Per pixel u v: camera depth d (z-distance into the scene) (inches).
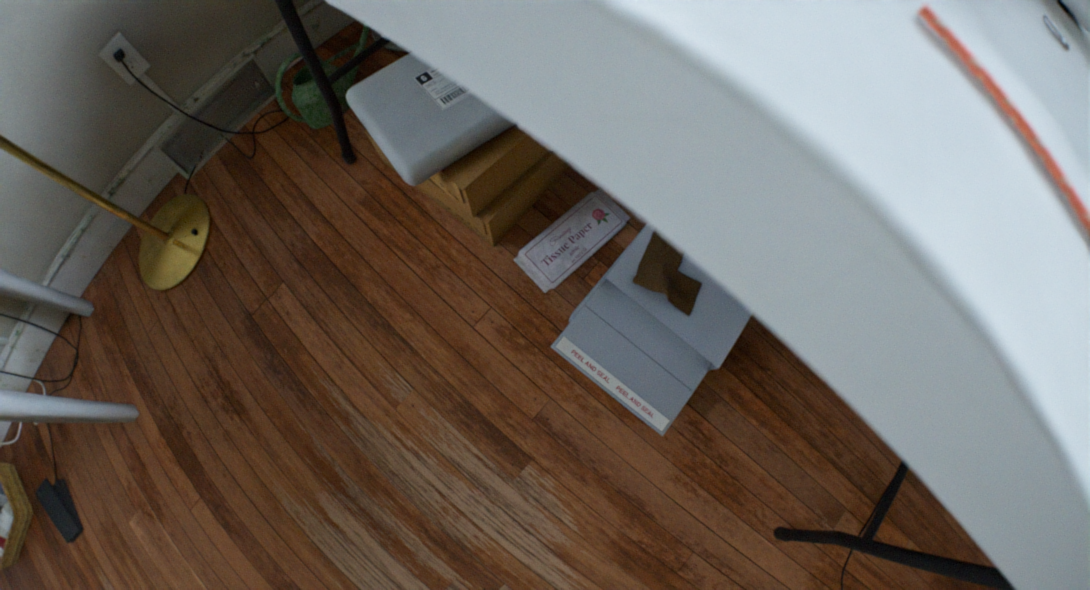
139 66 22.35
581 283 31.90
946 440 2.18
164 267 29.62
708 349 25.75
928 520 26.83
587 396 29.48
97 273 29.51
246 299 30.01
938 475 2.52
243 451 26.47
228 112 33.41
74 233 25.15
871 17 2.10
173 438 26.02
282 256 31.27
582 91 2.57
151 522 23.47
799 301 2.58
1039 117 2.16
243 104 34.39
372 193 33.28
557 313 31.13
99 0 15.99
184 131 30.18
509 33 2.55
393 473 27.09
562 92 2.73
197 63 28.10
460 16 2.73
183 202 31.70
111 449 24.78
